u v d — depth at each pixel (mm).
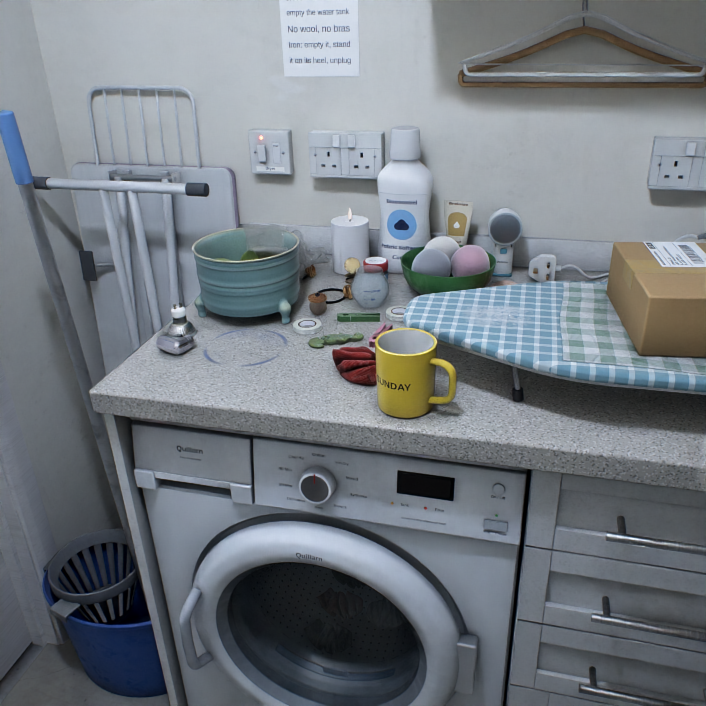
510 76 1195
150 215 1520
